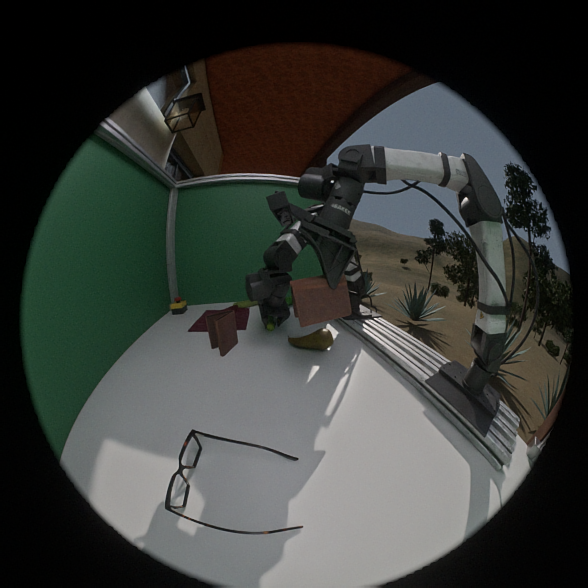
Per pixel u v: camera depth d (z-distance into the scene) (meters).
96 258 0.174
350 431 0.216
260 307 0.506
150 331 0.481
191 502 0.077
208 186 0.585
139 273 0.420
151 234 0.455
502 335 0.118
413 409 0.238
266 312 0.484
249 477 0.139
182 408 0.224
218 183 0.595
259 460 0.166
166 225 0.568
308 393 0.303
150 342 0.410
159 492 0.067
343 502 0.105
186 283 0.759
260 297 0.398
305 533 0.066
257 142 1.293
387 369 0.369
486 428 0.093
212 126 0.676
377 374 0.353
